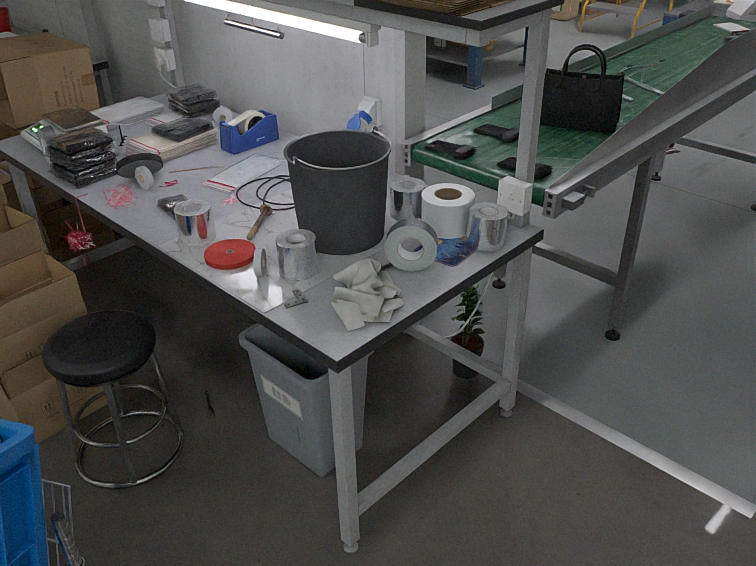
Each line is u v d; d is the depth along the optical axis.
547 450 2.411
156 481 2.336
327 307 1.822
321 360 1.687
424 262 1.934
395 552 2.093
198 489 2.304
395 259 1.941
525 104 1.952
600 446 2.421
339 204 1.931
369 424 2.532
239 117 2.664
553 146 2.372
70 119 2.755
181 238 2.092
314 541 2.130
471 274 1.936
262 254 1.921
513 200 2.063
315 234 2.011
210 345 2.929
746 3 5.838
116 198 2.365
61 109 3.099
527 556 2.072
